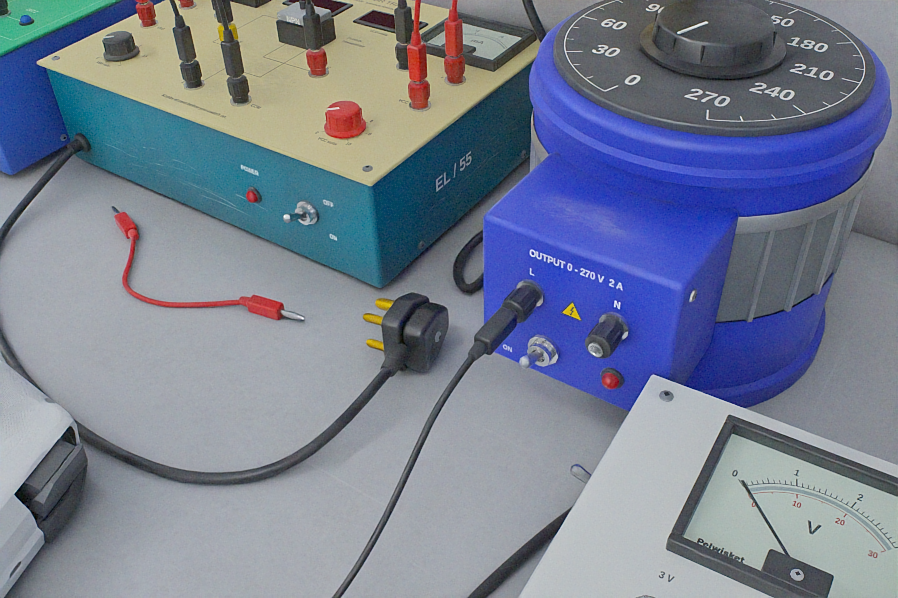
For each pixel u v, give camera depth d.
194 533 0.411
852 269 0.536
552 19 0.624
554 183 0.393
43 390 0.484
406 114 0.527
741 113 0.367
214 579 0.392
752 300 0.409
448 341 0.502
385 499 0.422
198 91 0.561
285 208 0.537
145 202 0.620
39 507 0.393
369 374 0.485
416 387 0.476
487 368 0.485
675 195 0.377
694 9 0.413
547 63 0.416
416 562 0.395
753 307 0.411
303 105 0.541
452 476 0.430
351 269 0.533
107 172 0.652
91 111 0.606
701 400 0.357
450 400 0.468
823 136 0.360
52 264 0.570
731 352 0.431
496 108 0.567
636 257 0.352
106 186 0.638
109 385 0.485
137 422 0.464
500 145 0.589
